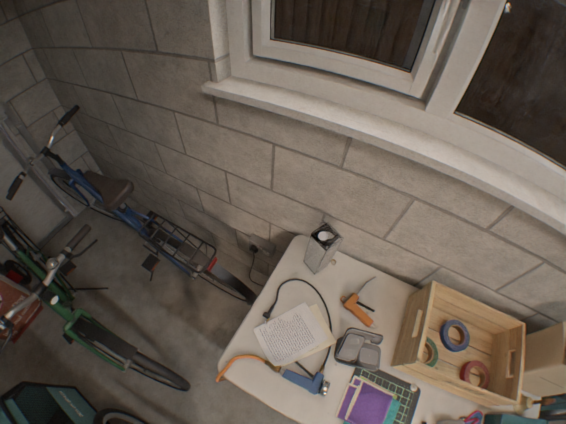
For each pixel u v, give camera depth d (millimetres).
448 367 659
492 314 642
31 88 1212
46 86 1297
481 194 498
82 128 1528
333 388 656
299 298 834
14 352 1210
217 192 1160
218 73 664
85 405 927
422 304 694
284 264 914
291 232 1074
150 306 1504
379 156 590
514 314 678
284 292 847
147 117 1003
